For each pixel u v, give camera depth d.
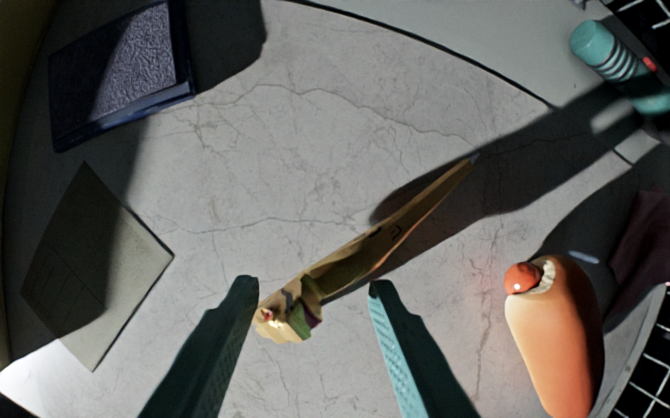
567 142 0.164
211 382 0.063
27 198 0.130
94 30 0.118
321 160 0.149
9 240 0.131
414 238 0.158
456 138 0.155
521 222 0.165
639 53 0.170
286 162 0.147
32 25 0.106
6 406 0.824
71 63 0.116
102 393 0.148
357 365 0.163
